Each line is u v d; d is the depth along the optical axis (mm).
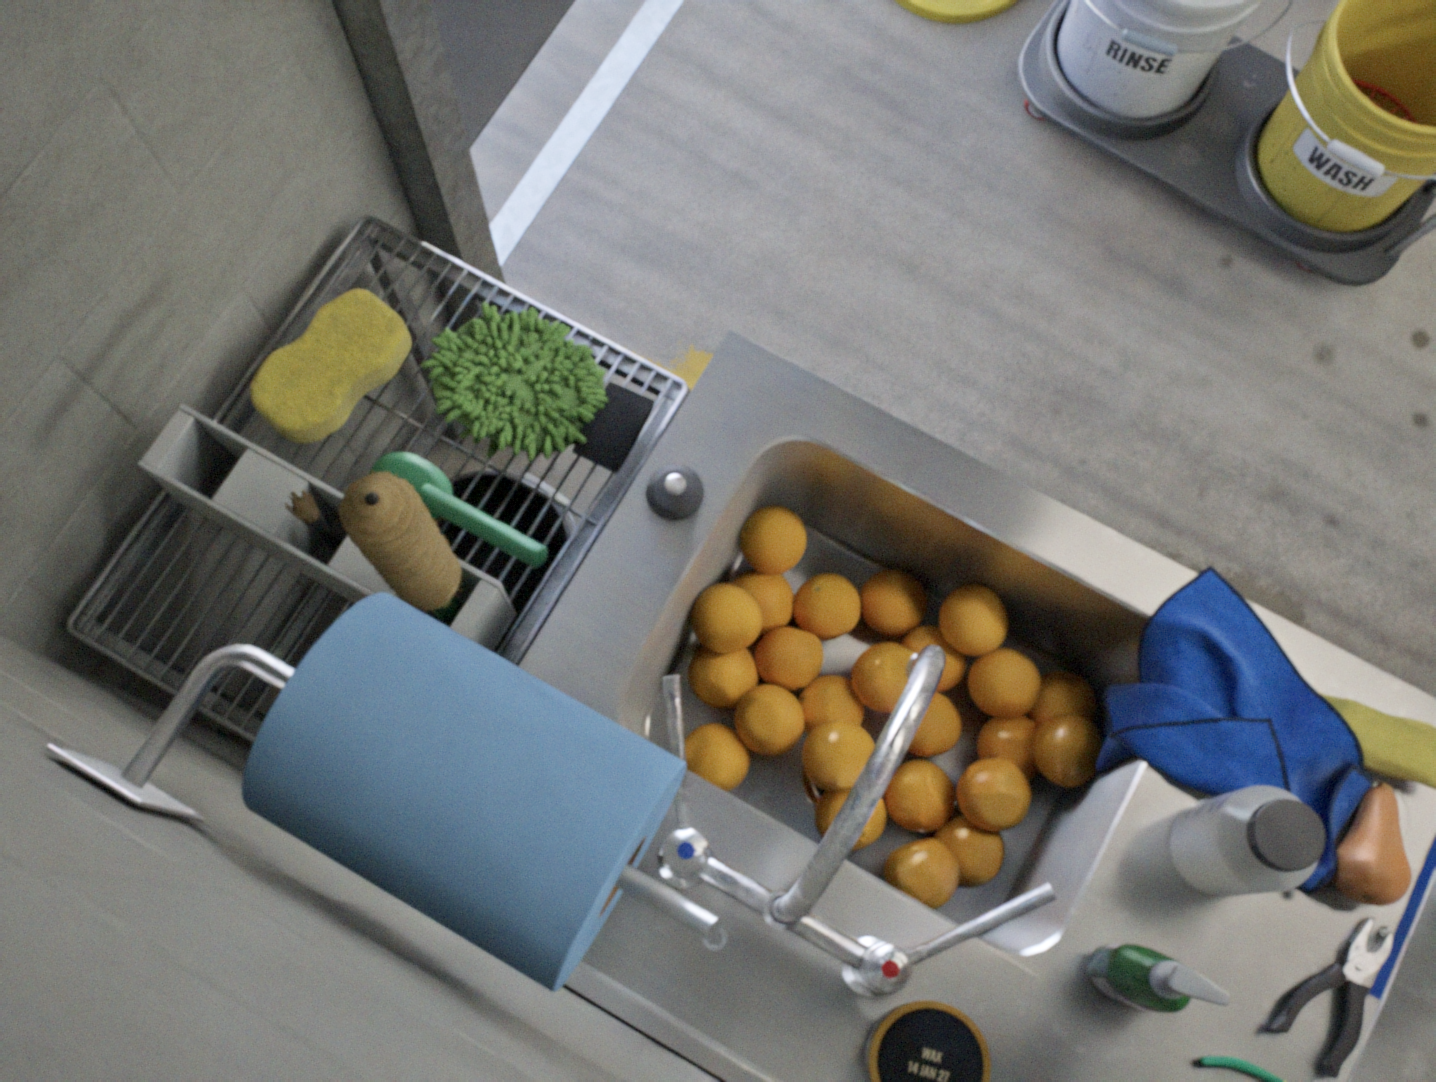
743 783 1625
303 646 2322
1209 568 1444
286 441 1924
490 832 719
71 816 599
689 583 1486
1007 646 1675
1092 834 1422
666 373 1666
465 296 2103
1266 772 1352
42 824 539
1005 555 1482
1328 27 2177
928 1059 1259
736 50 2656
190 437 1509
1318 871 1327
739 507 1537
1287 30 2687
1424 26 2279
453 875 726
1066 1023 1318
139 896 504
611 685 1402
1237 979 1332
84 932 406
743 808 1370
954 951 1335
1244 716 1388
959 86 2641
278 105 1492
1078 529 1456
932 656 1099
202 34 1319
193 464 1545
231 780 1362
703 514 1454
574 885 712
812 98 2629
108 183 1304
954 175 2588
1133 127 2467
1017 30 2678
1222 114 2520
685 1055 1212
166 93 1314
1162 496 2418
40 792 614
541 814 720
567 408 1610
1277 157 2376
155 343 1509
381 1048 487
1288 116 2317
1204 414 2462
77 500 1527
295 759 736
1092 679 1651
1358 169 2239
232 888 659
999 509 1460
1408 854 1367
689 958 1330
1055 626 1583
